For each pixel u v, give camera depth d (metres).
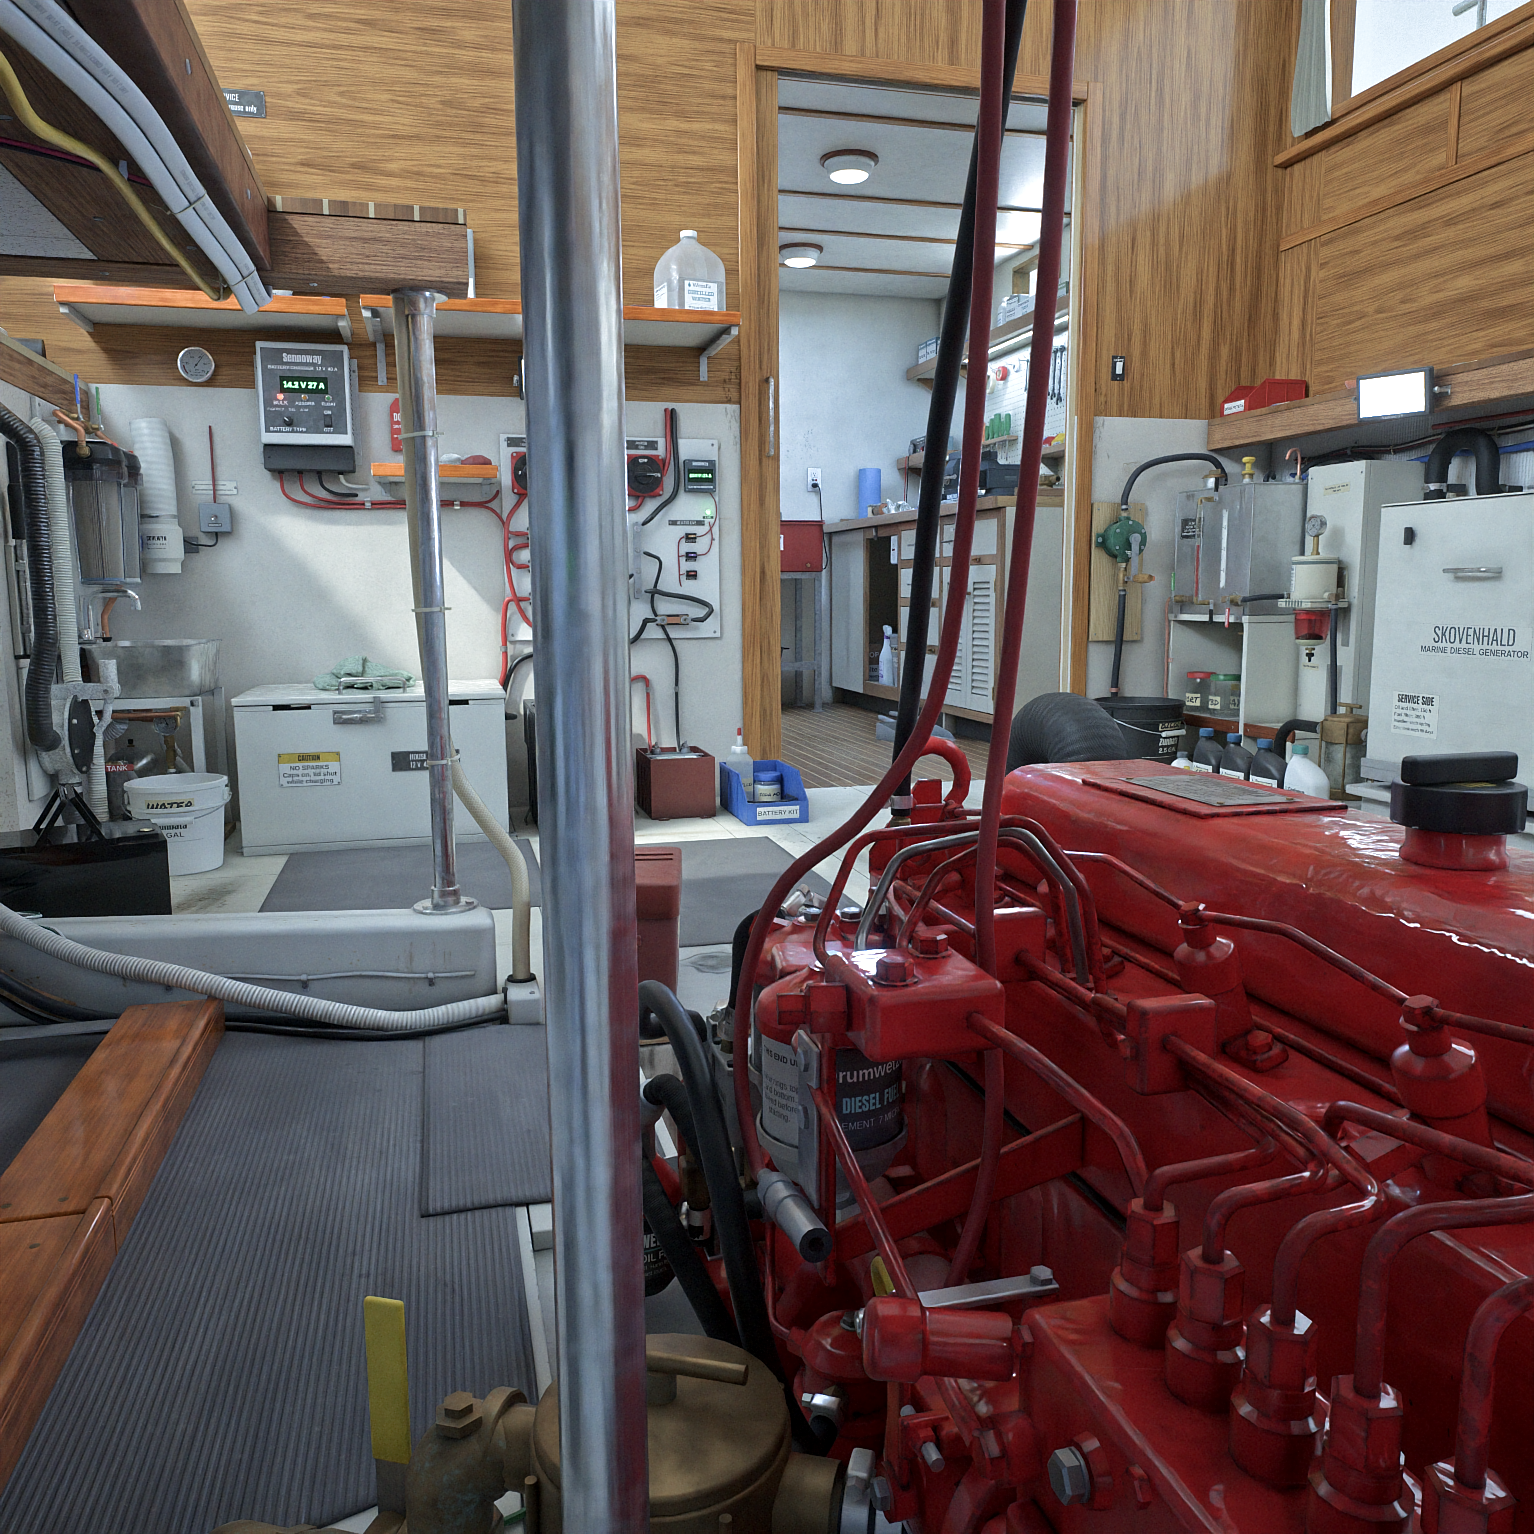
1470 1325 0.273
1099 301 3.583
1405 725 2.475
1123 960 0.719
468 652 3.252
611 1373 0.359
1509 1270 0.393
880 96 3.627
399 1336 0.680
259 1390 0.900
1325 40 3.427
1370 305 3.373
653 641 3.375
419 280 1.615
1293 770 2.699
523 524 3.233
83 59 0.861
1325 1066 0.559
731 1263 0.661
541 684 0.335
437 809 1.743
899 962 0.531
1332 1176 0.435
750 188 3.271
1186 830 0.701
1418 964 0.521
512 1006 1.646
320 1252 1.087
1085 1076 0.639
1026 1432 0.407
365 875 2.530
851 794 3.501
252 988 1.588
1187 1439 0.351
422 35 3.029
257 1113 1.377
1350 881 0.576
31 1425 0.852
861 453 6.189
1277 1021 0.600
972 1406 0.490
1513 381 2.669
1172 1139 0.564
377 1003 1.693
